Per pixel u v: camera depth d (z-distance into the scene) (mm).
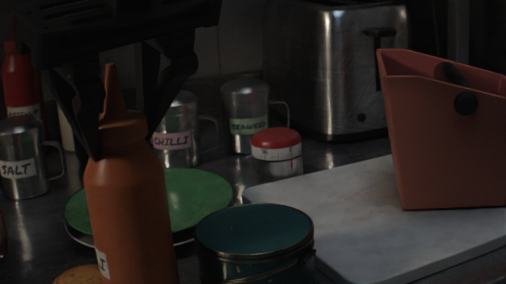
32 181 739
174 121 825
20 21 349
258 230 521
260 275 484
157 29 414
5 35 919
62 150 760
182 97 833
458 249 599
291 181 770
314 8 919
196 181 728
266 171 780
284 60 1000
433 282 569
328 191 740
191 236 621
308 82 942
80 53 369
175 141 832
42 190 753
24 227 664
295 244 495
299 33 945
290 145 777
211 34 1110
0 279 549
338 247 608
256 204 570
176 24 426
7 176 728
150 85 465
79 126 399
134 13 388
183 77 448
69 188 780
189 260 609
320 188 749
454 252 594
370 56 926
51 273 569
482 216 667
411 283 569
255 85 890
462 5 961
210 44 1113
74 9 374
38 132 741
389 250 601
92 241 603
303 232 518
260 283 487
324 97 925
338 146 935
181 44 437
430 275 581
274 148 771
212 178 732
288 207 564
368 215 676
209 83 1097
